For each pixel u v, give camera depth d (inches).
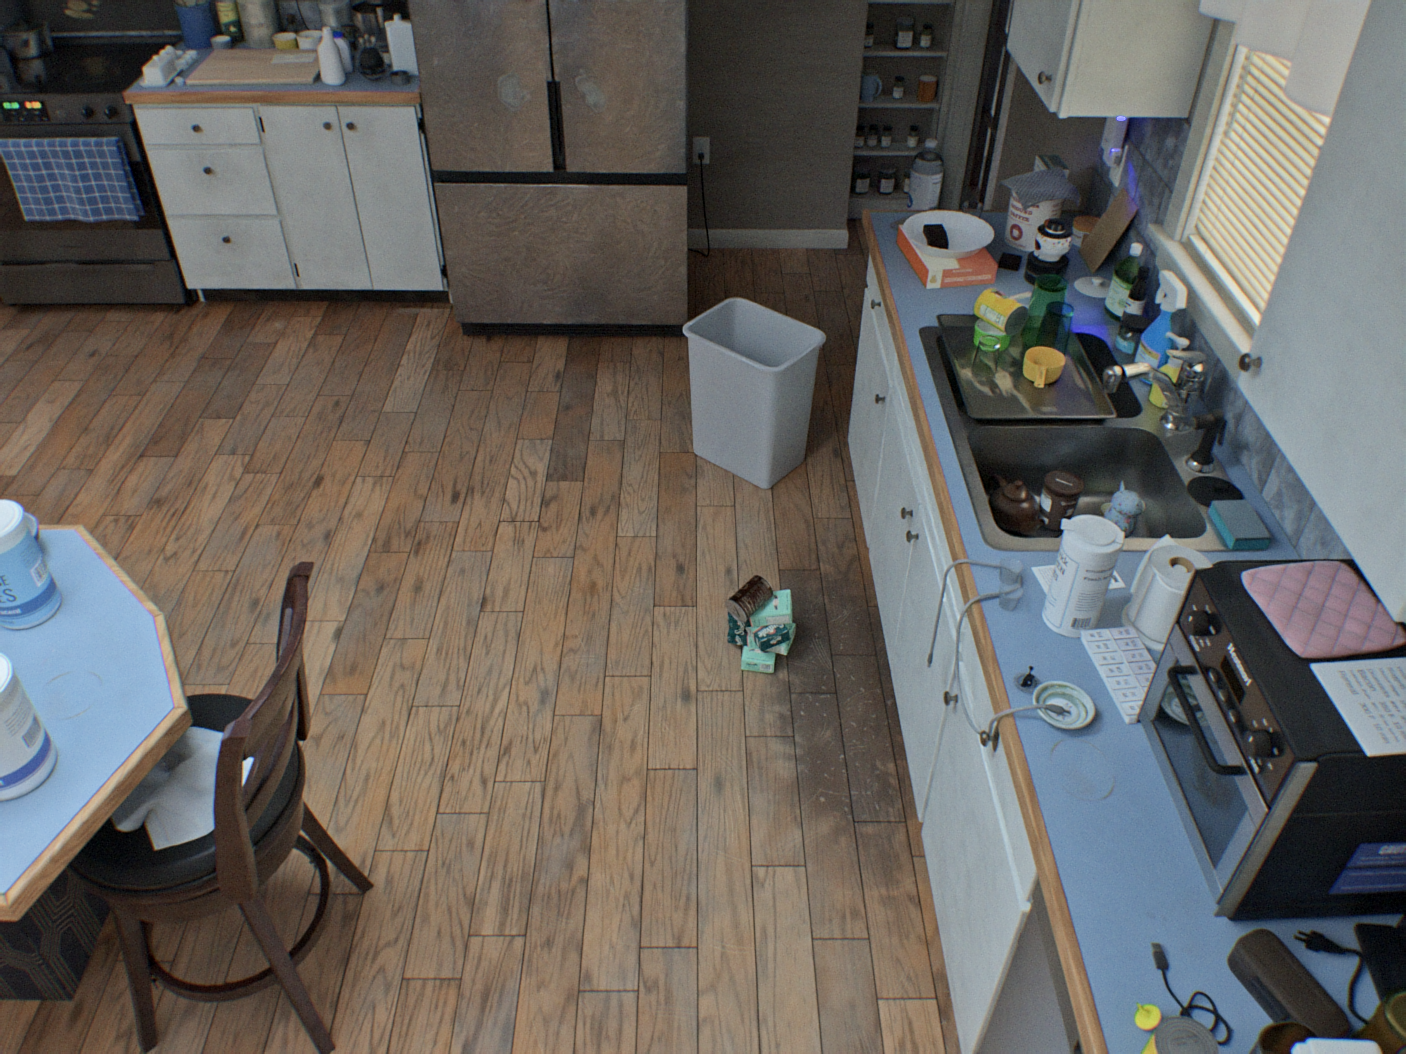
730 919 98.37
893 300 112.23
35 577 74.04
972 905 82.09
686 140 153.08
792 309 182.42
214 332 174.52
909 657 105.38
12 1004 91.19
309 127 160.42
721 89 182.32
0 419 155.88
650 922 98.06
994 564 81.25
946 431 94.69
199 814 74.97
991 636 76.06
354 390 162.42
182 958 94.79
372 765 110.78
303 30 175.54
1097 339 107.08
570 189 157.13
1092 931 59.35
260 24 169.04
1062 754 68.41
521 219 159.84
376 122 160.05
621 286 166.56
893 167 205.73
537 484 145.79
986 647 75.24
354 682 119.13
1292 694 53.21
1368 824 53.82
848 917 98.64
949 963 89.27
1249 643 56.12
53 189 161.82
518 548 135.97
